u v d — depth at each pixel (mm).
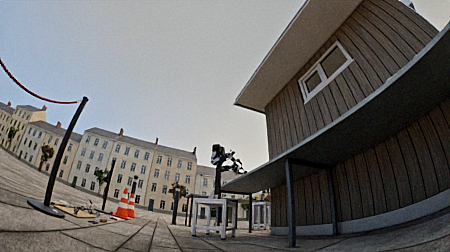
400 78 501
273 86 2861
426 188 542
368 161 1152
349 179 1302
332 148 1185
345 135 1000
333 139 1055
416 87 508
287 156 1334
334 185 1454
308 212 1661
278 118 2817
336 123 886
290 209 1134
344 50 1622
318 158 1372
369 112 758
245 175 1872
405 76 481
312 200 1671
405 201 688
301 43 2056
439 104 525
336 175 1474
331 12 1548
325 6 1500
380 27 1072
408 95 574
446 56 260
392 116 758
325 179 1594
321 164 1495
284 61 2374
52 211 529
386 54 1045
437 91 461
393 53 961
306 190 1812
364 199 1073
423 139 659
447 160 412
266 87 2896
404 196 713
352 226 1080
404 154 814
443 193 380
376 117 790
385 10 956
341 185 1371
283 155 1326
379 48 1123
